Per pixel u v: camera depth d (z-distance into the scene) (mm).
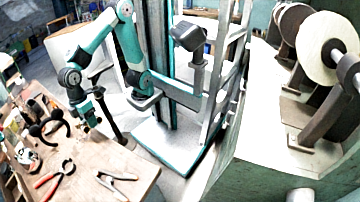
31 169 332
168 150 994
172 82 721
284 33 460
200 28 384
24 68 2722
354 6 173
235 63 874
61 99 1628
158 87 816
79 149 471
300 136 270
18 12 3000
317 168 229
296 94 437
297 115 360
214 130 1124
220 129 1299
